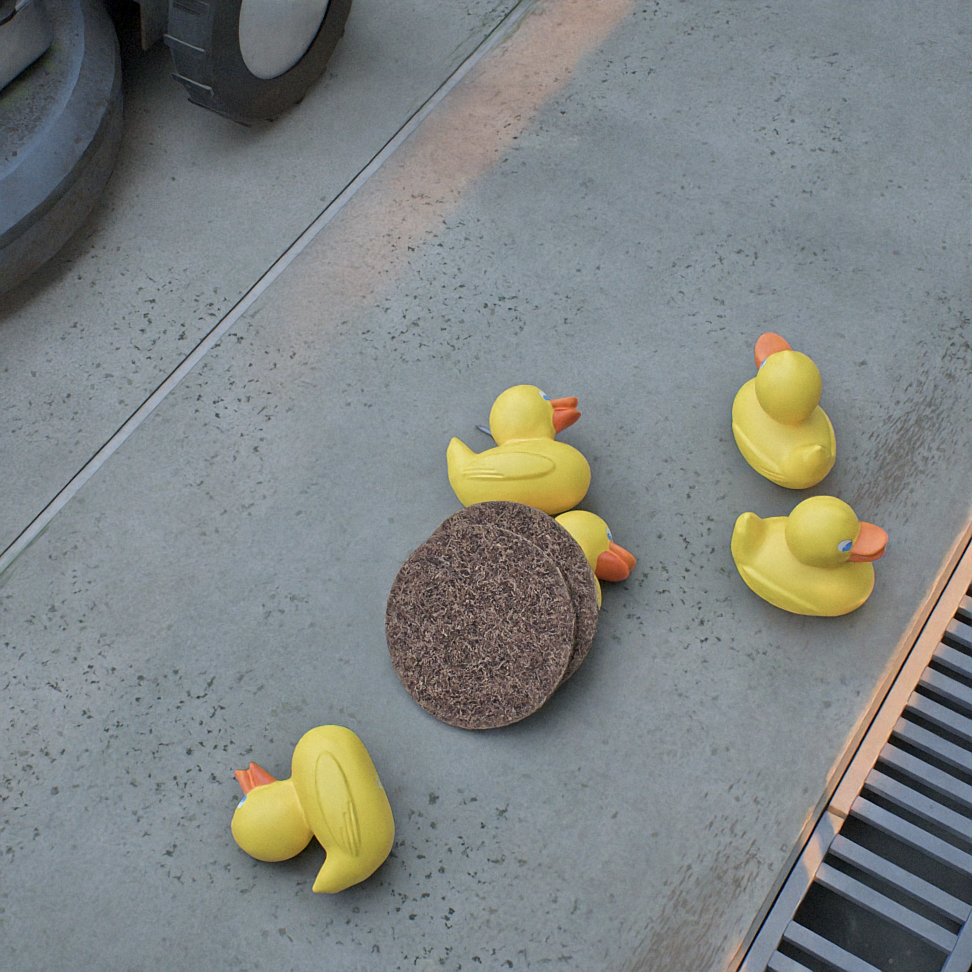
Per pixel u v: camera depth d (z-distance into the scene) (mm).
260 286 1197
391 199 1243
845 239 1213
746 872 930
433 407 1127
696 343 1157
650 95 1306
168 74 1329
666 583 1042
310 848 942
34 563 1057
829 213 1229
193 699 999
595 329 1166
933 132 1278
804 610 1003
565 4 1373
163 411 1128
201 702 997
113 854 941
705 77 1318
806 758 970
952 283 1186
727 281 1190
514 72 1324
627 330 1165
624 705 992
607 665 1008
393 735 983
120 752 979
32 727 989
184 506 1081
